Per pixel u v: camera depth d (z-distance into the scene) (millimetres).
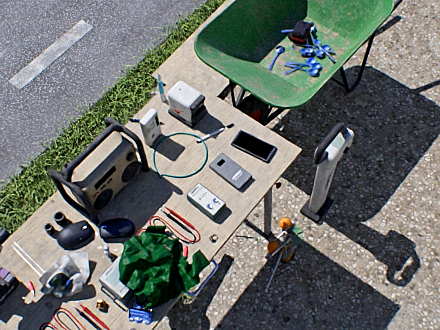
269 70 2900
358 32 2948
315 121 3153
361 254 2760
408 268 2718
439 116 3144
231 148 2140
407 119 3141
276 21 3041
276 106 2476
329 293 2670
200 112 2153
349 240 2798
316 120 3156
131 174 2030
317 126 3136
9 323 1837
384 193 2920
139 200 2043
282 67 2910
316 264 2742
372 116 3158
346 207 2887
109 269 1843
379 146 3060
